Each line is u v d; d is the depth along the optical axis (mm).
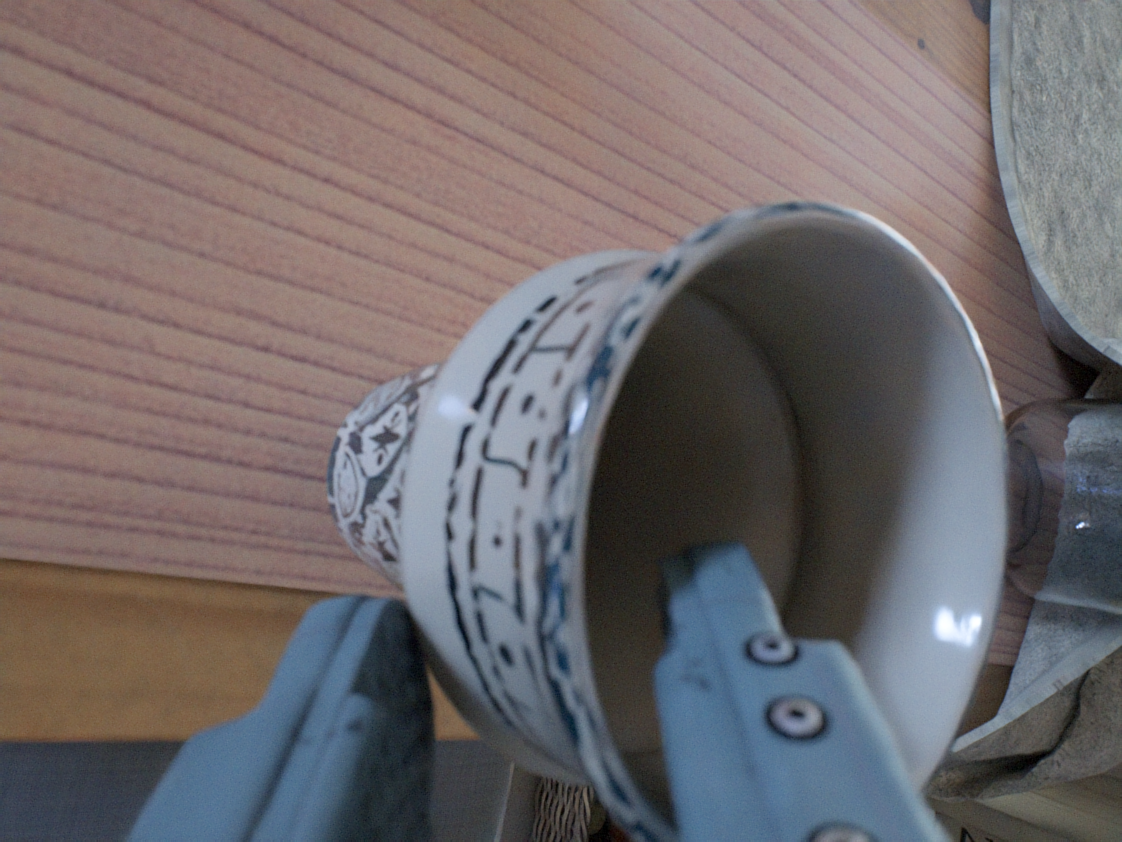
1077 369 371
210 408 158
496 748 104
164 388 154
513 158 198
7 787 355
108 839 376
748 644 72
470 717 102
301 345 169
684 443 150
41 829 361
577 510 73
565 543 72
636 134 221
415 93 183
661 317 130
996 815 547
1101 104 378
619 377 76
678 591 85
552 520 73
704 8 236
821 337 119
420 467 98
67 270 145
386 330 179
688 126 232
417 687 99
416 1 184
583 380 75
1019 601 341
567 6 208
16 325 141
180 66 156
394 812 84
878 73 284
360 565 176
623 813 76
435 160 186
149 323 152
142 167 152
